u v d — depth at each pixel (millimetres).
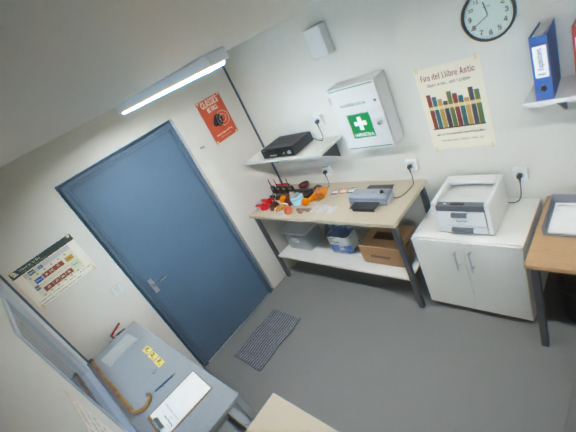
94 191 2747
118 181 2868
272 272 4007
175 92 3158
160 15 290
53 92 398
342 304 3363
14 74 232
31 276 2461
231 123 3573
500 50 1993
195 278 3370
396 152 2858
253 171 3782
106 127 2775
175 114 3165
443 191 2490
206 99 3371
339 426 2401
